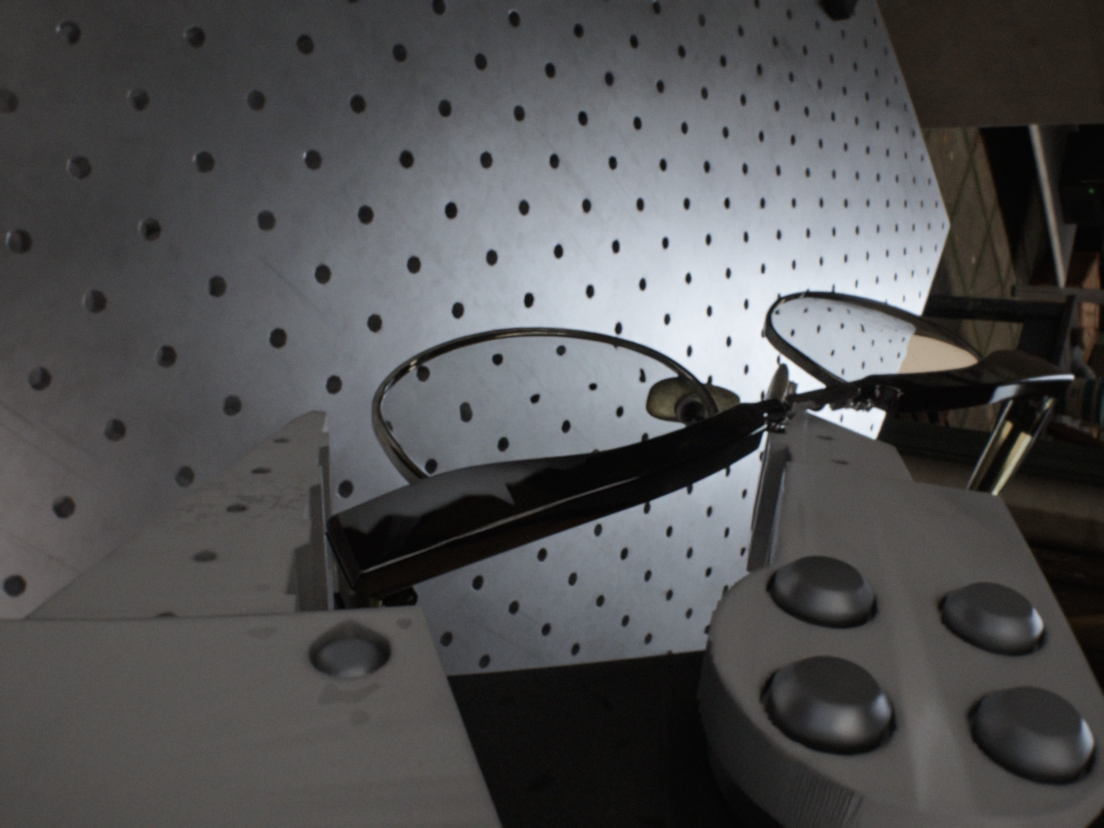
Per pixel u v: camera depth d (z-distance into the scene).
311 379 0.254
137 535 0.067
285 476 0.082
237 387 0.237
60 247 0.195
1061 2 0.690
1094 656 1.812
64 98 0.189
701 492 0.422
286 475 0.082
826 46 0.462
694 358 0.401
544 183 0.314
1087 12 0.682
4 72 0.178
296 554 0.067
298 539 0.068
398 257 0.271
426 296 0.282
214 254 0.226
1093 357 4.691
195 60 0.212
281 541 0.068
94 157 0.198
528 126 0.304
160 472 0.223
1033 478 1.557
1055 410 1.811
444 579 0.305
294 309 0.247
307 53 0.240
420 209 0.275
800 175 0.455
